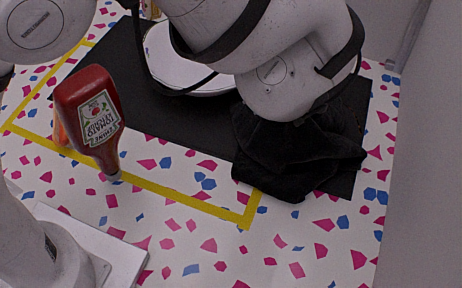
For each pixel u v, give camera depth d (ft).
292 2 0.829
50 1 0.561
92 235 1.715
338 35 0.978
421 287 1.090
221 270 1.701
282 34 0.879
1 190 0.955
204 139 2.153
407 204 1.572
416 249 1.269
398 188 1.809
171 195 1.934
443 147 1.323
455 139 1.217
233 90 2.208
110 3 3.010
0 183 0.962
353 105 2.361
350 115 2.307
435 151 1.405
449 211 1.087
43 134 2.142
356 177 2.037
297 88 1.096
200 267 1.706
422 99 1.820
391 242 1.617
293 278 1.685
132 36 2.715
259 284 1.665
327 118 1.995
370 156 2.128
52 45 0.626
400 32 2.403
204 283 1.659
